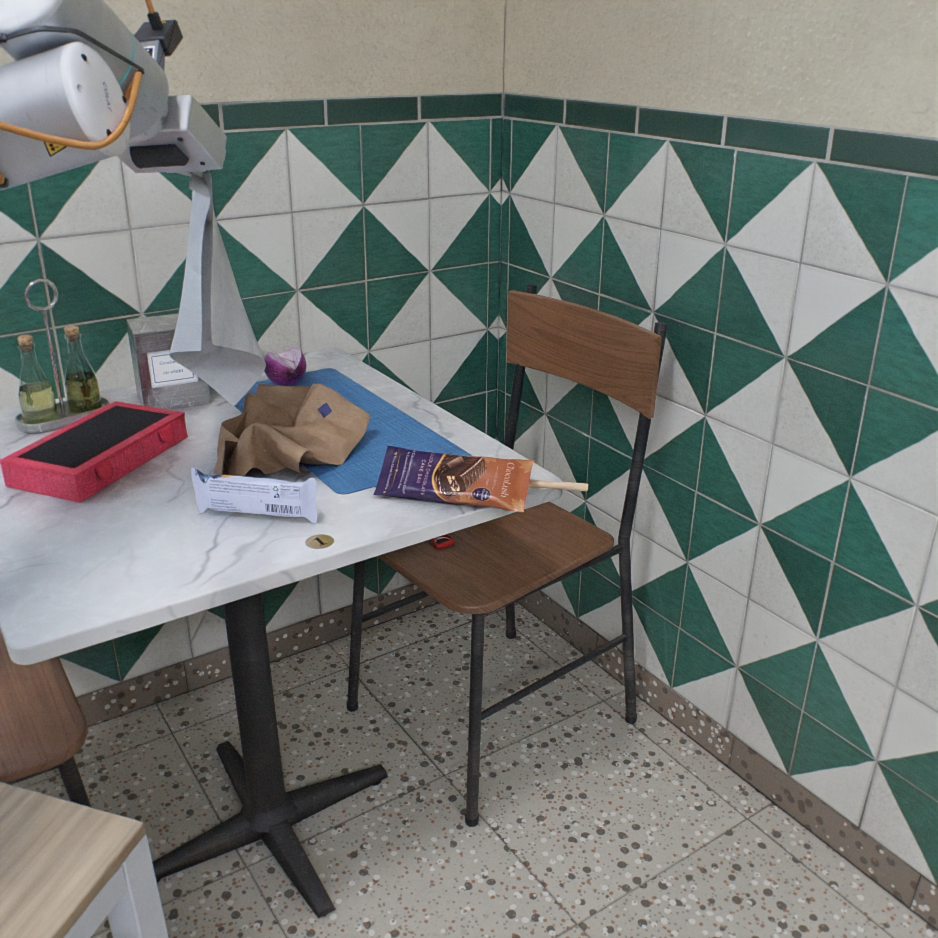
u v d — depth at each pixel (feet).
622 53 5.242
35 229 4.918
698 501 5.580
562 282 6.178
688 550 5.758
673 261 5.294
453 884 5.068
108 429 4.276
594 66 5.452
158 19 3.279
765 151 4.600
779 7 4.334
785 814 5.541
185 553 3.522
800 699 5.252
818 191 4.399
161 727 6.186
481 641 5.022
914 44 3.841
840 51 4.131
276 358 5.065
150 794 5.635
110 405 4.539
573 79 5.628
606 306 5.863
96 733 6.119
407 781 5.774
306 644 6.971
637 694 6.534
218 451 4.234
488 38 6.015
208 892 4.992
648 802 5.630
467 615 7.428
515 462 3.915
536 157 6.092
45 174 2.745
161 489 4.007
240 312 3.902
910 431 4.289
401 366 6.556
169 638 6.285
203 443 4.455
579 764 5.924
